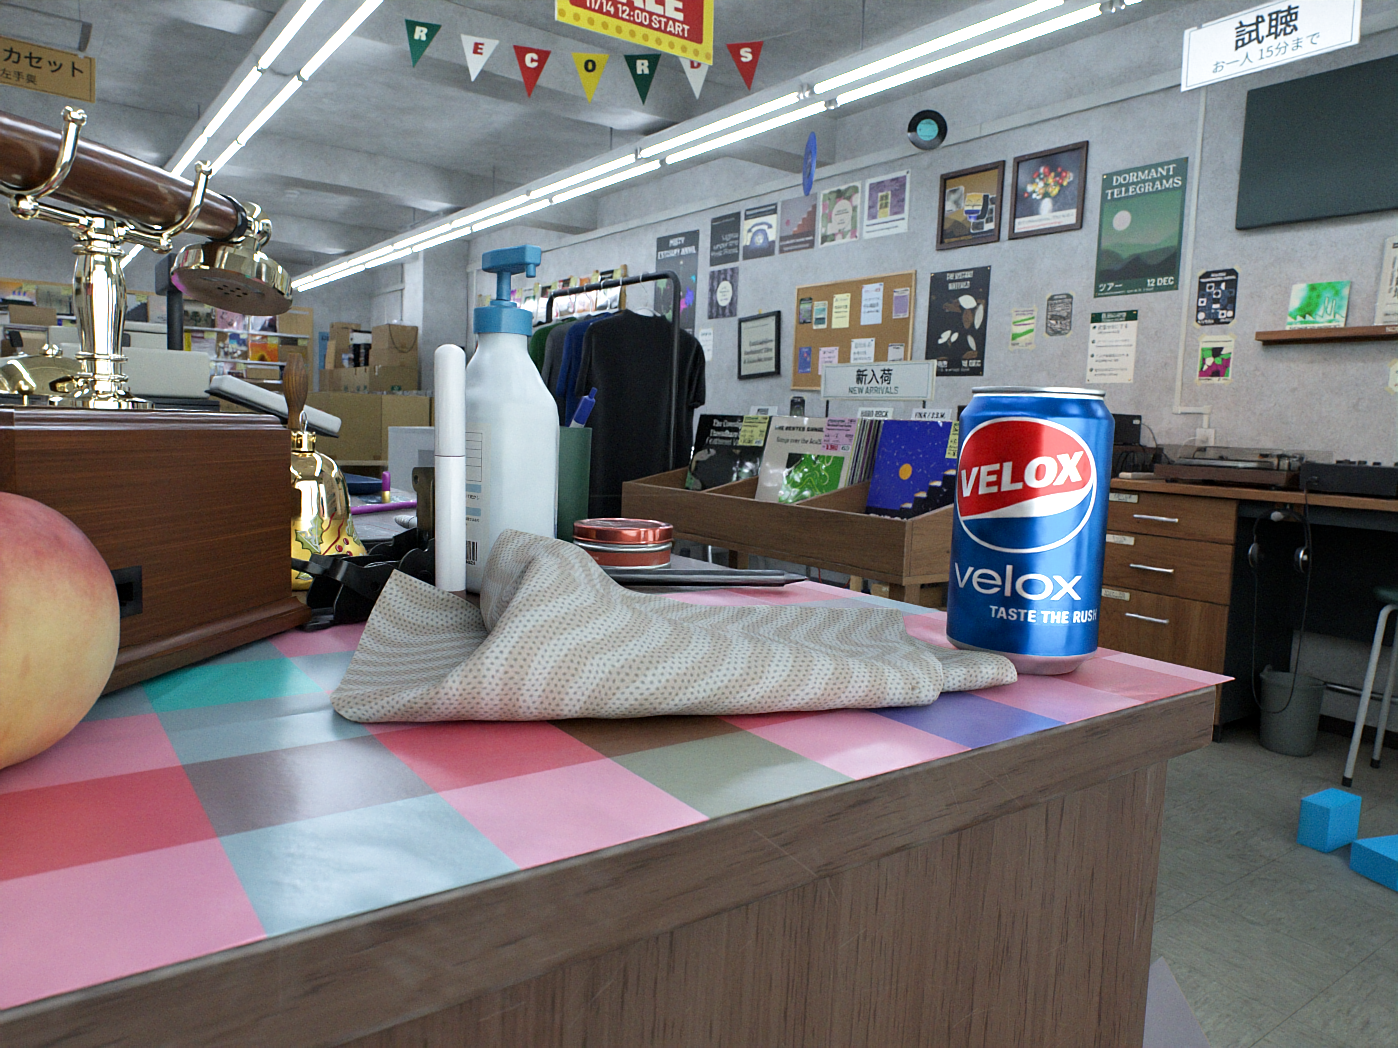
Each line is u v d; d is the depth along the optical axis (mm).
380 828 230
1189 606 3224
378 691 304
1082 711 352
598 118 4641
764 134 4975
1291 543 3365
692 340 3080
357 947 196
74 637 243
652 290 6779
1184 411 3749
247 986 184
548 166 6482
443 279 9268
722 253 6112
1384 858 2205
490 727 308
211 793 247
